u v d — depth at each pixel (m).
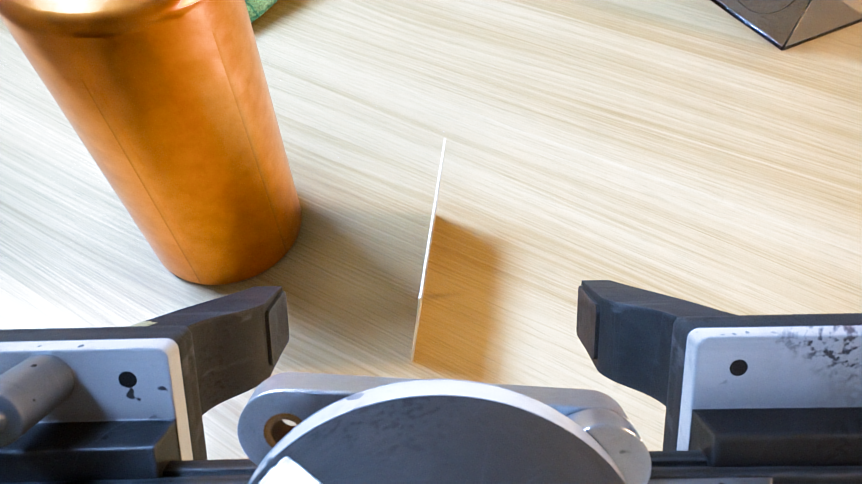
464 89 0.347
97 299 0.257
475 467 0.055
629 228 0.285
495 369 0.240
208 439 0.221
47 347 0.096
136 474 0.091
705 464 0.093
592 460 0.066
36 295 0.258
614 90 0.348
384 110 0.334
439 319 0.253
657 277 0.268
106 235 0.278
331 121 0.328
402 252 0.275
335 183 0.300
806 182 0.305
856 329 0.097
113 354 0.095
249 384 0.150
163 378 0.096
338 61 0.361
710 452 0.092
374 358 0.242
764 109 0.339
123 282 0.263
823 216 0.291
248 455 0.079
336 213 0.288
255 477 0.070
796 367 0.096
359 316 0.254
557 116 0.333
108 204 0.290
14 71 0.350
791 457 0.091
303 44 0.371
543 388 0.082
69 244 0.275
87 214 0.286
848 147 0.321
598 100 0.342
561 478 0.057
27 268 0.266
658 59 0.366
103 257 0.271
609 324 0.149
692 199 0.297
